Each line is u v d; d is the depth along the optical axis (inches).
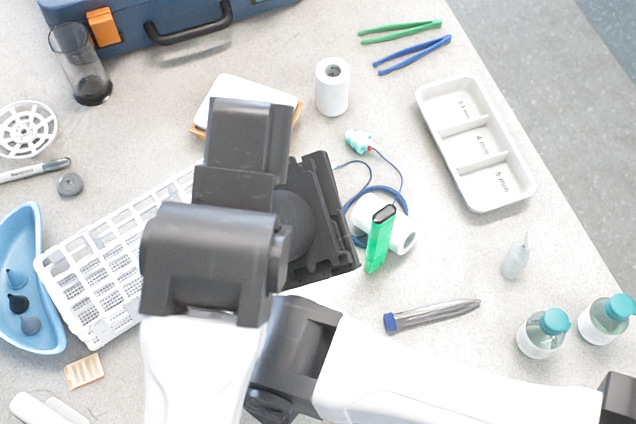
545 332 30.69
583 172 74.11
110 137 38.23
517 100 78.00
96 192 36.74
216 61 40.61
